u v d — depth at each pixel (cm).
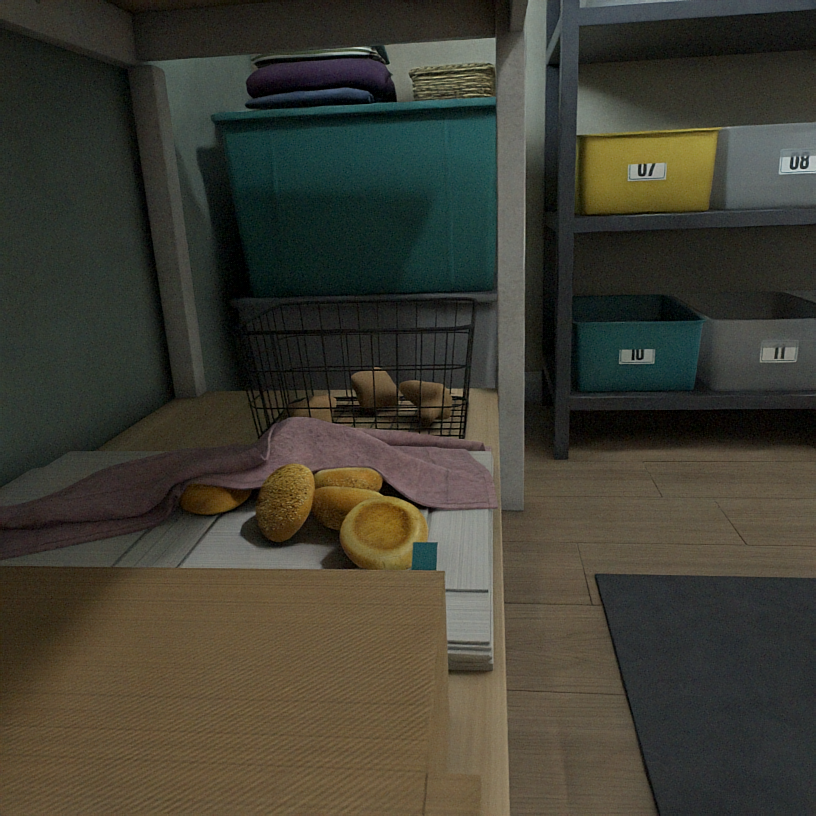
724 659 84.1
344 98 133.4
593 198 135.4
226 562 62.2
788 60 160.9
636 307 175.9
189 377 125.7
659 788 66.6
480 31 105.3
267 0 106.6
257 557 62.8
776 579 100.4
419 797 27.5
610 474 140.5
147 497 71.5
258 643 37.5
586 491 133.2
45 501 74.7
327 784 28.3
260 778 28.7
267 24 108.3
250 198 139.7
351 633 38.0
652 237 175.4
